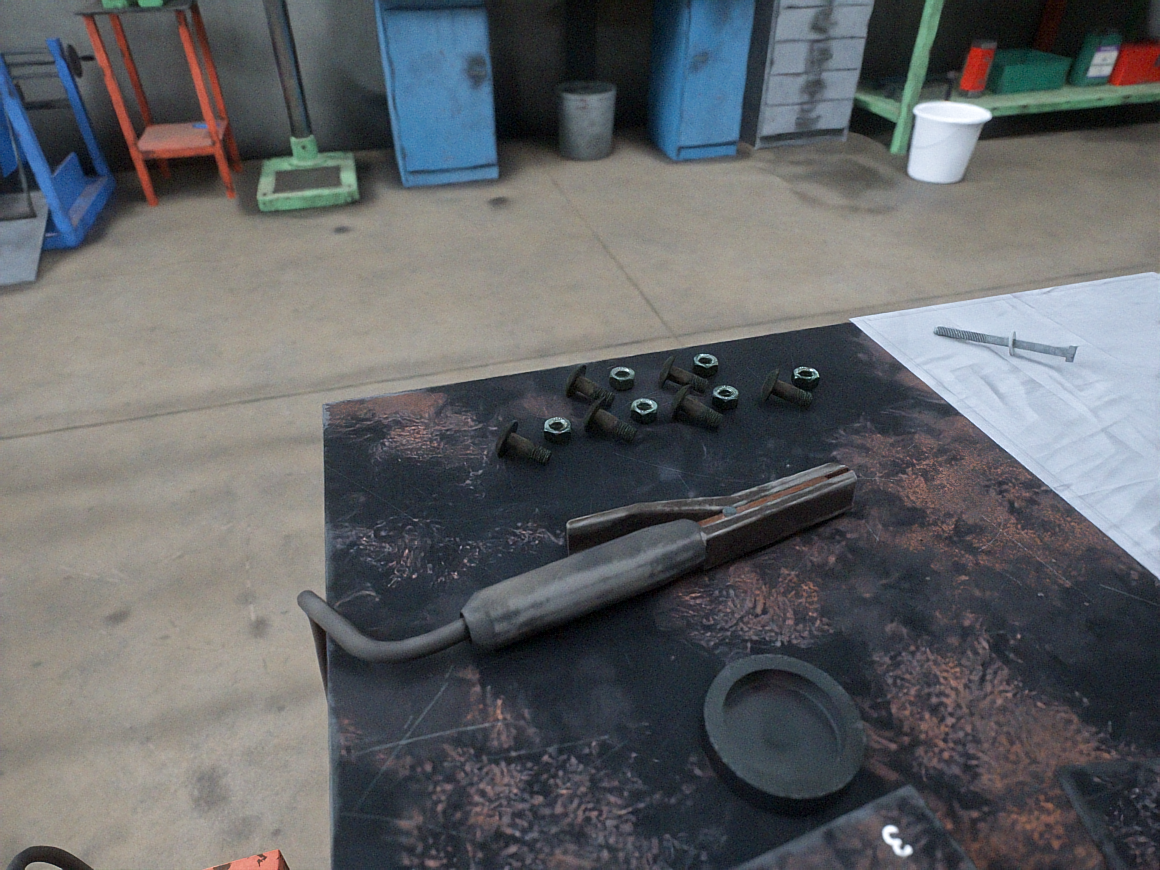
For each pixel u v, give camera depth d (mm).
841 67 3559
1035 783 328
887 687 367
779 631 394
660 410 555
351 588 420
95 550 1551
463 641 391
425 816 319
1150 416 543
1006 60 4036
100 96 3308
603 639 391
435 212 3061
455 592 417
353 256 2719
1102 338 632
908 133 3573
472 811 320
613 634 393
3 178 2871
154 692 1281
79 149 3402
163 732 1222
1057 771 329
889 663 378
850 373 593
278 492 1691
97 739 1213
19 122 2537
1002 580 421
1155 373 588
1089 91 3847
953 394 567
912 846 293
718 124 3520
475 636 370
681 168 3480
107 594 1456
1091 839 309
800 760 332
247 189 3301
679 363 607
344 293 2482
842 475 451
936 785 328
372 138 3710
